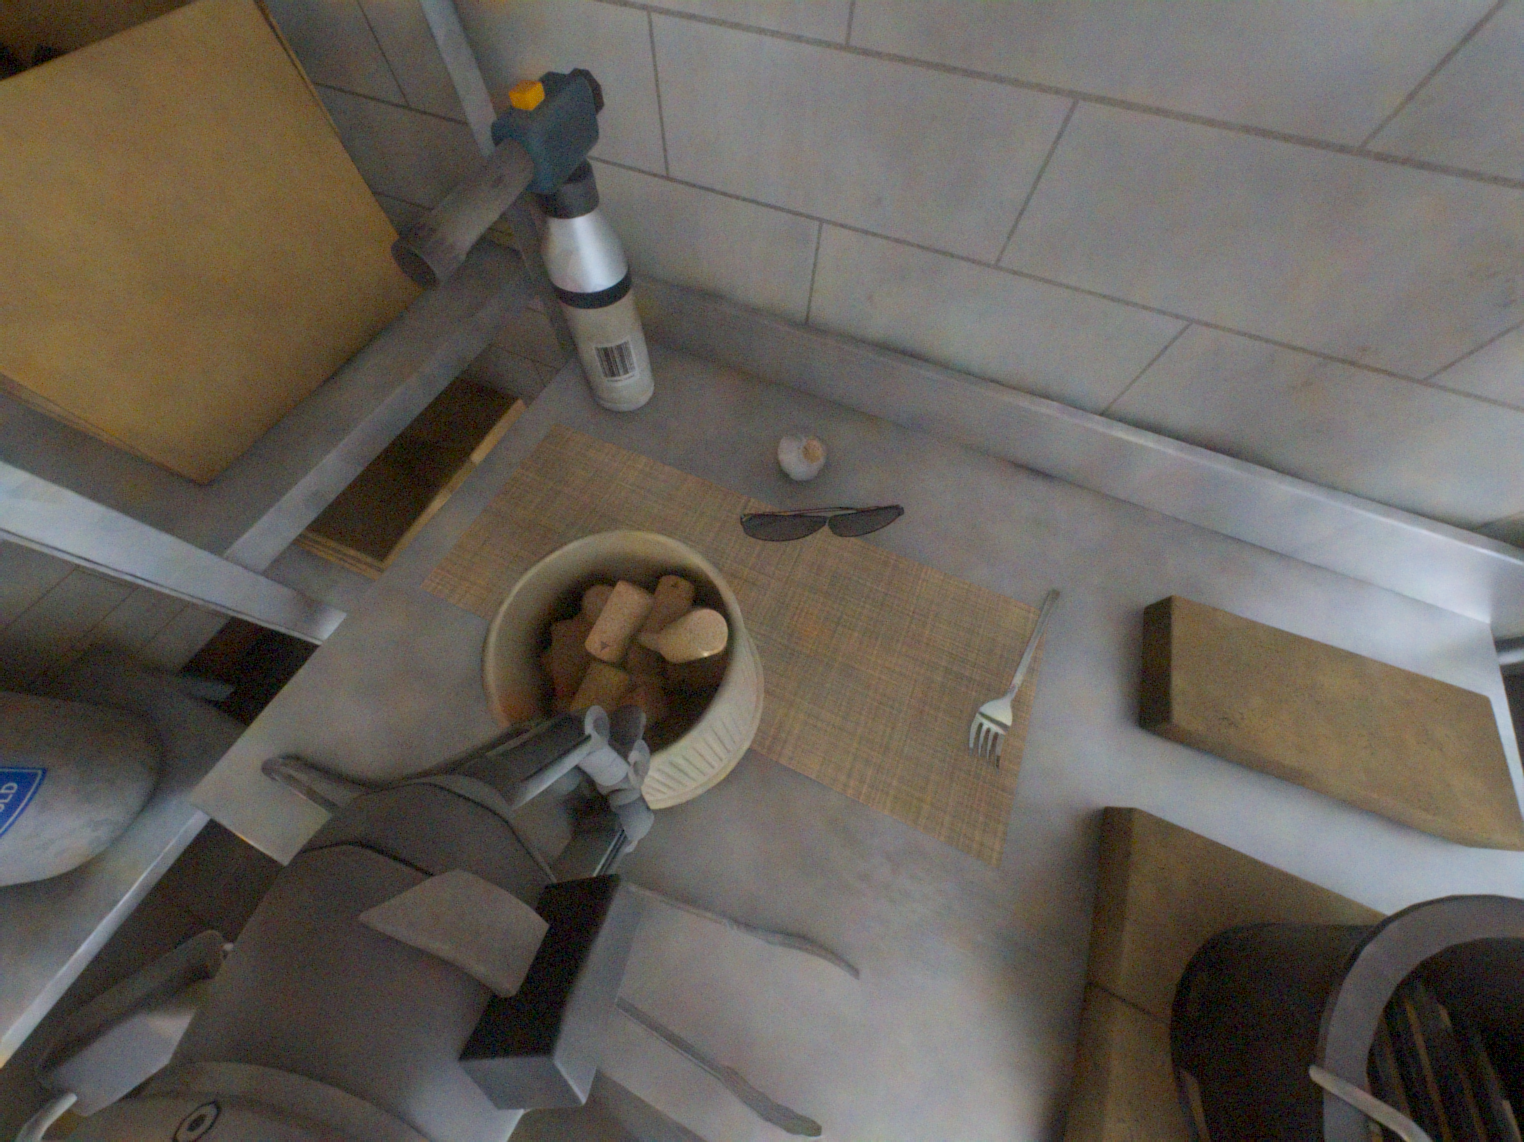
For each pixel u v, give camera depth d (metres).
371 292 0.412
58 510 0.254
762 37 0.314
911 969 0.302
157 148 0.279
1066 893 0.321
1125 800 0.345
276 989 0.069
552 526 0.437
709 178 0.402
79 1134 0.059
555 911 0.094
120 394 0.301
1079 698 0.376
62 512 0.255
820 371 0.478
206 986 0.105
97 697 0.905
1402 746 0.332
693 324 0.496
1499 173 0.240
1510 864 0.330
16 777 0.672
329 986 0.071
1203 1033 0.246
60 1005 0.943
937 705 0.371
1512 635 0.442
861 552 0.428
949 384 0.429
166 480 0.361
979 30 0.272
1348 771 0.325
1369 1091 0.256
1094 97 0.275
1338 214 0.273
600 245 0.357
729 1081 0.272
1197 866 0.300
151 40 0.263
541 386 0.794
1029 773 0.352
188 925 1.000
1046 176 0.312
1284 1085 0.200
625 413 0.498
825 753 0.356
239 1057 0.065
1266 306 0.320
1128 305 0.353
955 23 0.274
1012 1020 0.292
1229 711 0.342
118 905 0.768
